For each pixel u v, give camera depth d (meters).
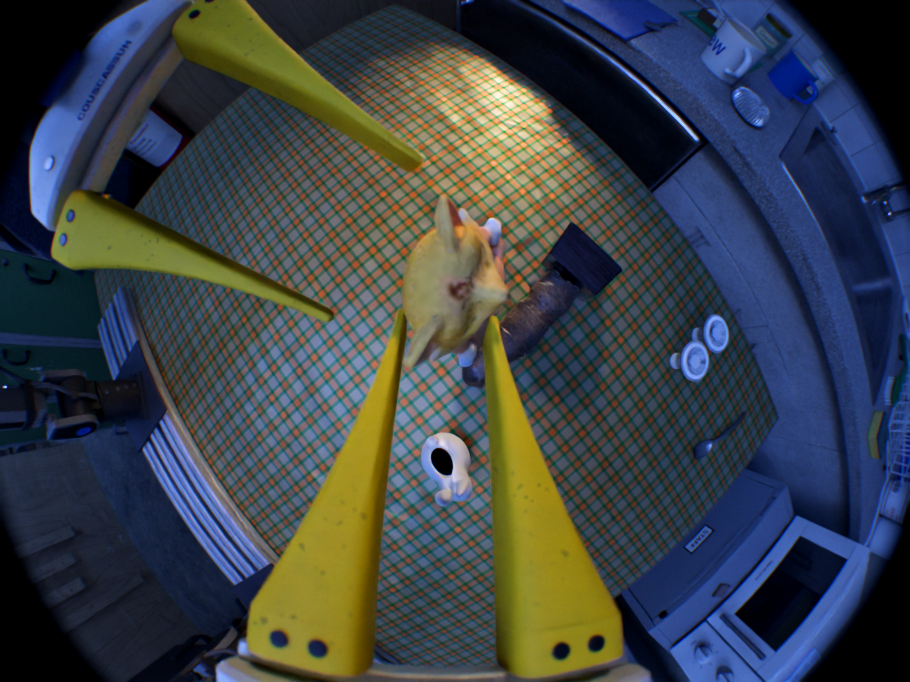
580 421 0.369
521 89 0.386
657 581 0.525
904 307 0.217
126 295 0.378
